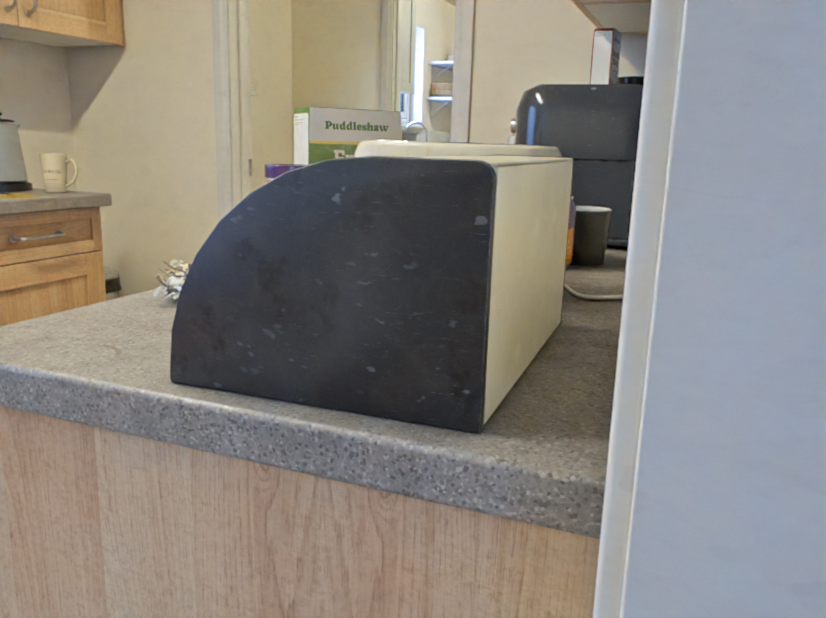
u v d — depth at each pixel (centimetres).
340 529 50.9
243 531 54.3
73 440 59.3
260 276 51.5
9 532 64.7
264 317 52.1
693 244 30.8
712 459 32.2
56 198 213.4
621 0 158.7
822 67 27.8
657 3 30.5
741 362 31.0
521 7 216.4
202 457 54.4
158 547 58.0
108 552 60.4
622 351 33.9
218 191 268.1
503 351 52.2
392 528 49.3
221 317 53.4
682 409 32.3
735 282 30.5
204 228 275.5
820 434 30.4
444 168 45.3
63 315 76.0
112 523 59.5
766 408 31.0
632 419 34.3
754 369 30.9
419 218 46.5
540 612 46.2
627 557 34.7
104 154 286.8
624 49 208.0
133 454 57.1
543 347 69.7
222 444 52.4
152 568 58.8
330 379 51.2
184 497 55.9
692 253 30.9
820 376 29.9
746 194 29.7
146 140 277.8
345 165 47.6
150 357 62.6
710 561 33.2
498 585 47.0
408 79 516.8
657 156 31.6
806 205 28.9
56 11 240.7
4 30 238.6
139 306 81.0
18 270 208.7
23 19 229.8
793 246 29.4
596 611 36.9
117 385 55.6
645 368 33.6
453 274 46.5
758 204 29.6
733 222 30.0
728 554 32.8
